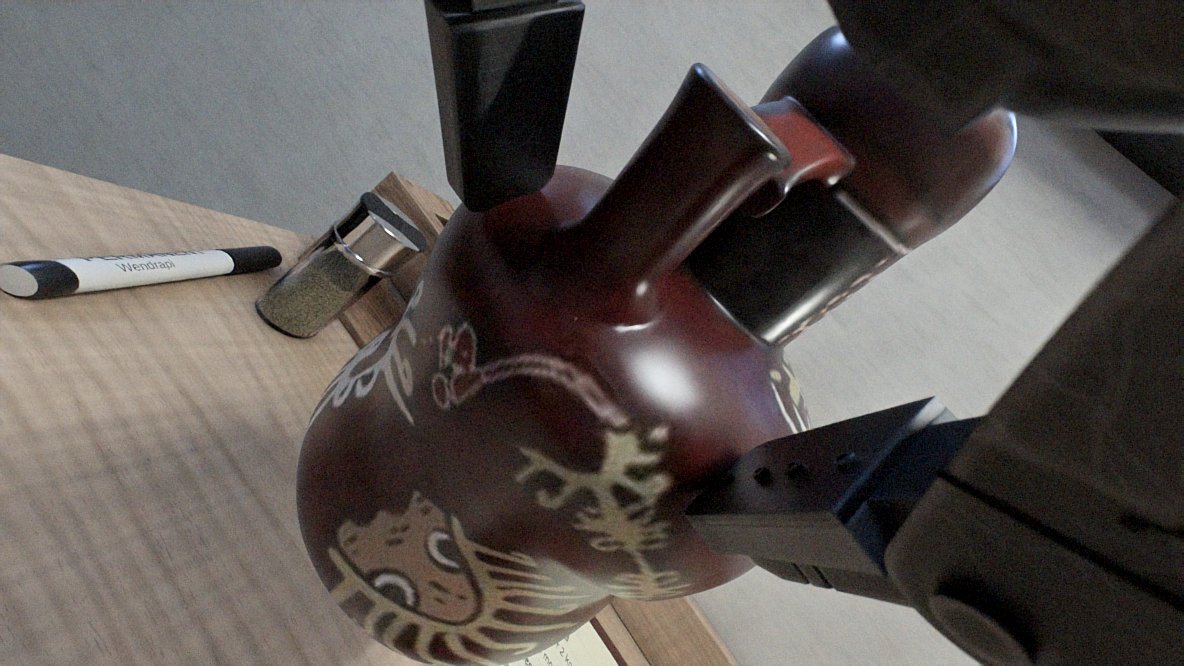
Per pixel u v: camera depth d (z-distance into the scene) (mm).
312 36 517
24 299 214
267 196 534
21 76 597
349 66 508
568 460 74
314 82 518
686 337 86
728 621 424
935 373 385
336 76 512
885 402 393
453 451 87
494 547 96
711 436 80
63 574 170
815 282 98
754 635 419
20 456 181
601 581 90
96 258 233
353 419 117
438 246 97
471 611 110
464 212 95
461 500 92
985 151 83
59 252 238
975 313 379
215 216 335
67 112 587
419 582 108
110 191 283
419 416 94
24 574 164
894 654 395
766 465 67
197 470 216
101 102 577
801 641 411
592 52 448
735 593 422
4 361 195
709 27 423
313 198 521
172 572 189
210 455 225
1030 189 372
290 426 268
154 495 199
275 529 226
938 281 384
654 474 74
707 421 80
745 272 99
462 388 81
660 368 79
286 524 231
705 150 61
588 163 450
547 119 79
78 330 220
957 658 386
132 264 243
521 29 62
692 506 74
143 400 219
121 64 570
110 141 576
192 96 552
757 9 414
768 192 71
